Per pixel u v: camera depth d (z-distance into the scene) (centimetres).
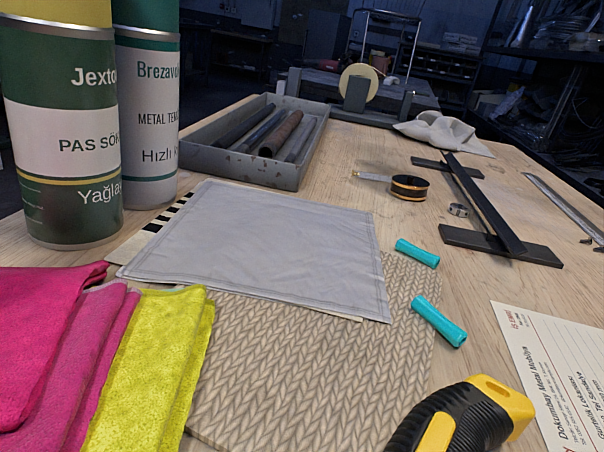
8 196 205.5
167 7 29.6
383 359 23.4
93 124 25.4
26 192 26.6
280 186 45.3
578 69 317.2
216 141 51.8
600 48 274.0
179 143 44.9
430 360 24.0
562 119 324.0
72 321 19.2
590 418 22.6
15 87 23.2
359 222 40.5
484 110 470.4
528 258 39.4
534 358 26.4
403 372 22.7
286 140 64.6
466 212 47.2
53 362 17.1
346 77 88.3
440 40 695.6
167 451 15.8
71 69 23.3
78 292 20.7
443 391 18.6
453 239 40.0
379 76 284.4
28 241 28.7
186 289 22.6
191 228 33.6
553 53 336.9
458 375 23.9
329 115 88.4
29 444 13.8
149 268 27.6
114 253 28.8
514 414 18.0
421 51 527.2
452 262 36.8
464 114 519.3
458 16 676.2
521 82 462.2
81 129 25.0
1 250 27.2
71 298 19.7
